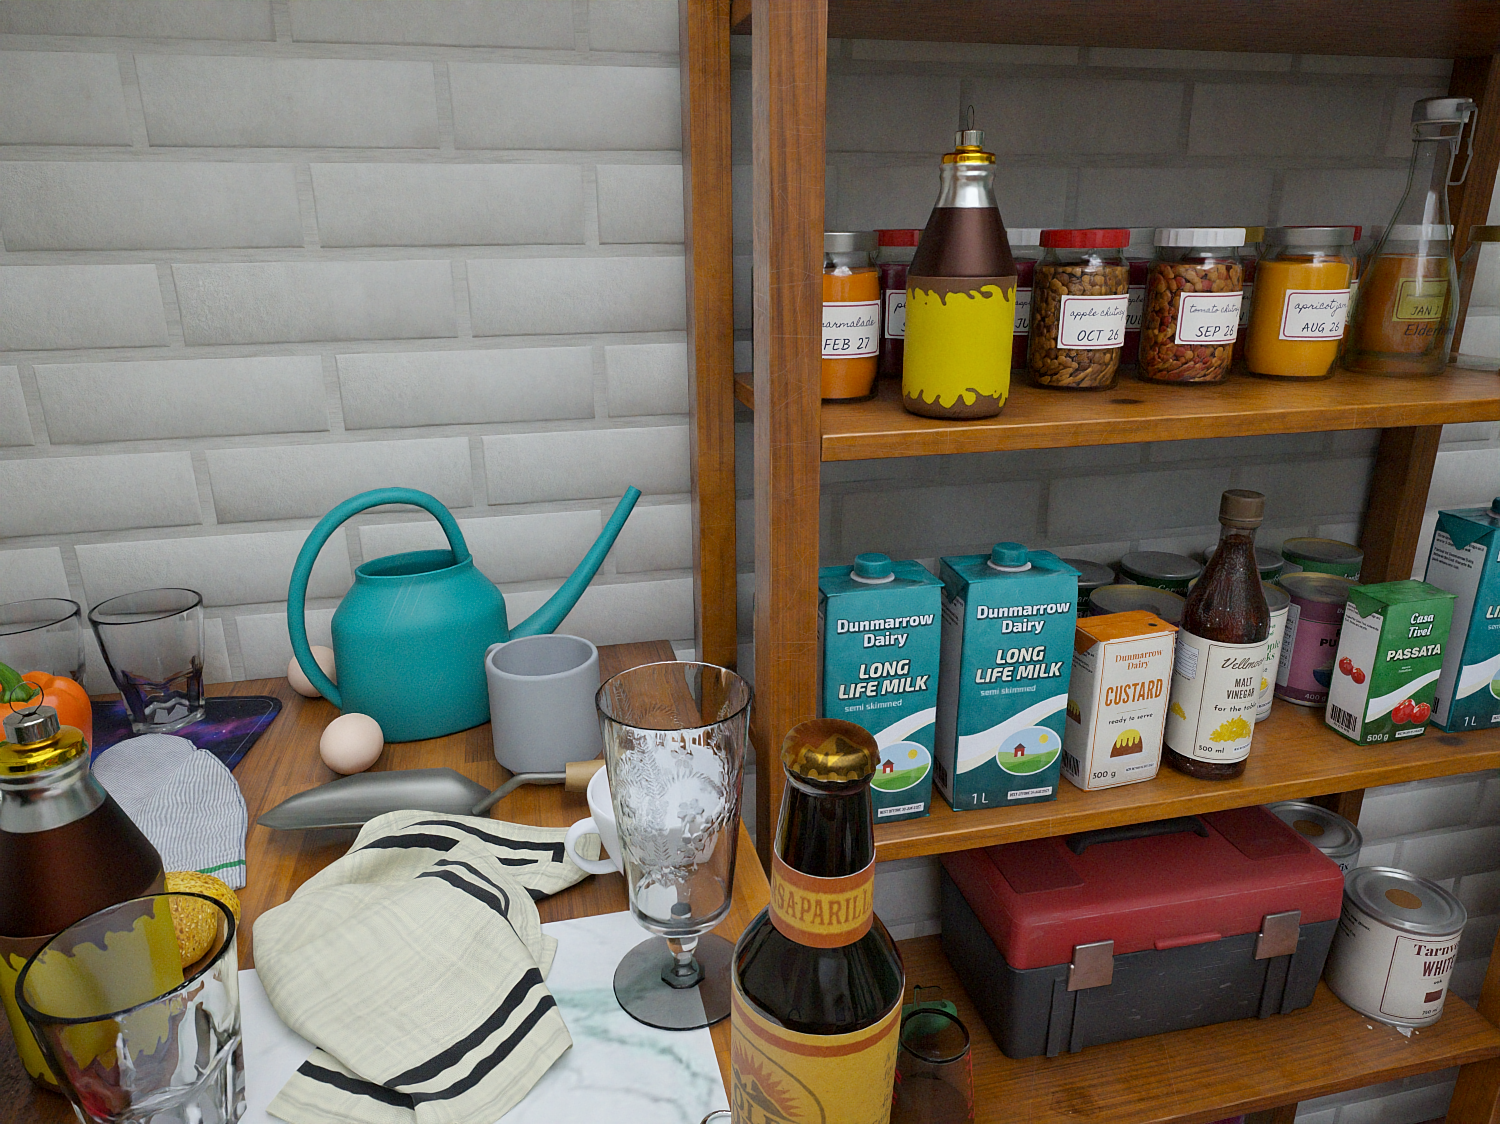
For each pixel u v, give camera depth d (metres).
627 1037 0.510
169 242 0.795
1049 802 0.806
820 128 0.586
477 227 0.843
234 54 0.769
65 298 0.791
